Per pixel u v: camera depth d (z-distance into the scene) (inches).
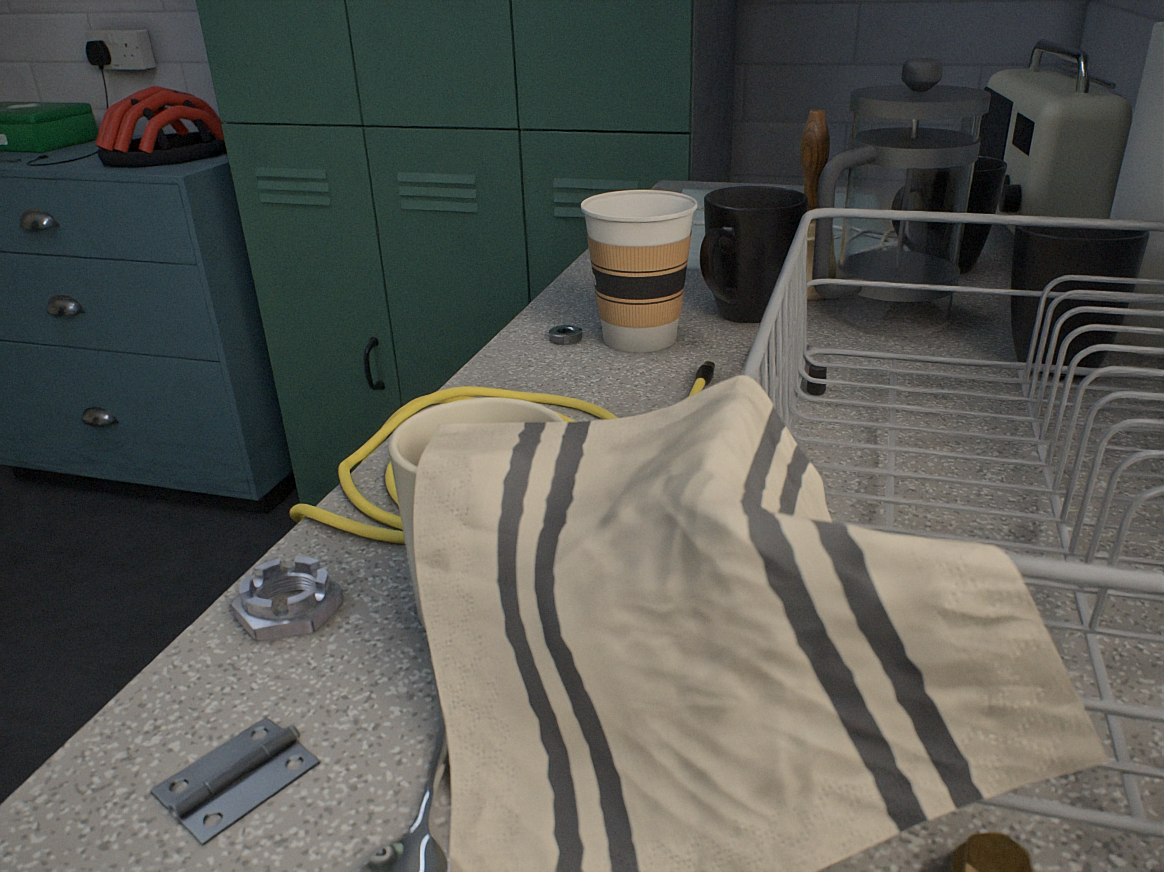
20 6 89.61
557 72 60.66
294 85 66.12
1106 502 15.69
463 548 14.79
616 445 15.68
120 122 77.19
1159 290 27.38
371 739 15.15
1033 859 12.86
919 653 11.09
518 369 28.55
